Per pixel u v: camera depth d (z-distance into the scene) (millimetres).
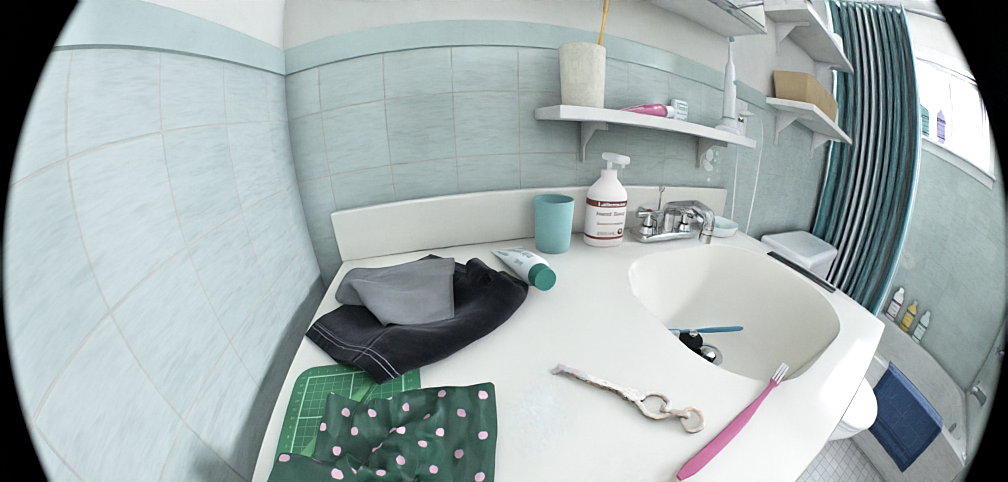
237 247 236
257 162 273
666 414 190
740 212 664
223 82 172
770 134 568
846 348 196
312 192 410
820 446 117
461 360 265
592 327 302
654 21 391
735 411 181
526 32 370
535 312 330
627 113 371
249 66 211
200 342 159
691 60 436
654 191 546
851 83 421
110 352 54
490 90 410
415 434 174
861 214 571
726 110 444
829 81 521
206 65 135
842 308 267
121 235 74
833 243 726
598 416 203
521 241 518
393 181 441
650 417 192
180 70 101
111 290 63
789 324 375
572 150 487
